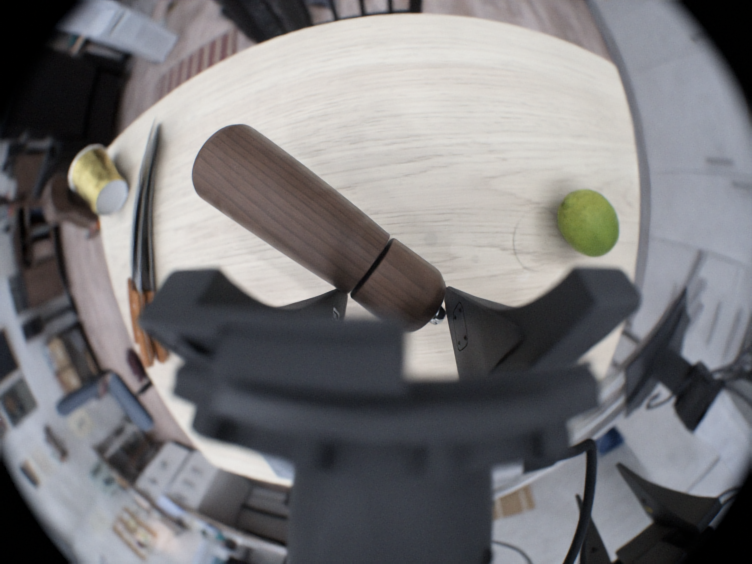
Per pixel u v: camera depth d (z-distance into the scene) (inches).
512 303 8.10
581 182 6.41
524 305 2.29
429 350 8.87
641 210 29.73
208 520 34.93
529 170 6.55
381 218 7.42
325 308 4.43
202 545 35.70
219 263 8.17
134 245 7.35
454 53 5.33
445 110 6.15
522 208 7.00
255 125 6.47
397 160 6.80
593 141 5.76
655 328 7.78
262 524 53.80
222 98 6.02
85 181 4.51
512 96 5.70
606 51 17.79
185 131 6.40
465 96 5.91
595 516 24.57
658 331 7.14
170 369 10.57
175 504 36.25
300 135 6.62
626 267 7.24
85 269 42.52
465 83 5.74
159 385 11.37
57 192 14.44
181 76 25.60
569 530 25.31
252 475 14.03
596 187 6.37
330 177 7.06
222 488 53.76
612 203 6.46
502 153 6.46
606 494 28.80
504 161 6.54
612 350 8.67
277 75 5.82
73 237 38.68
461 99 5.96
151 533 27.43
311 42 5.34
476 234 7.40
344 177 7.05
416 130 6.45
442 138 6.48
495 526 36.31
